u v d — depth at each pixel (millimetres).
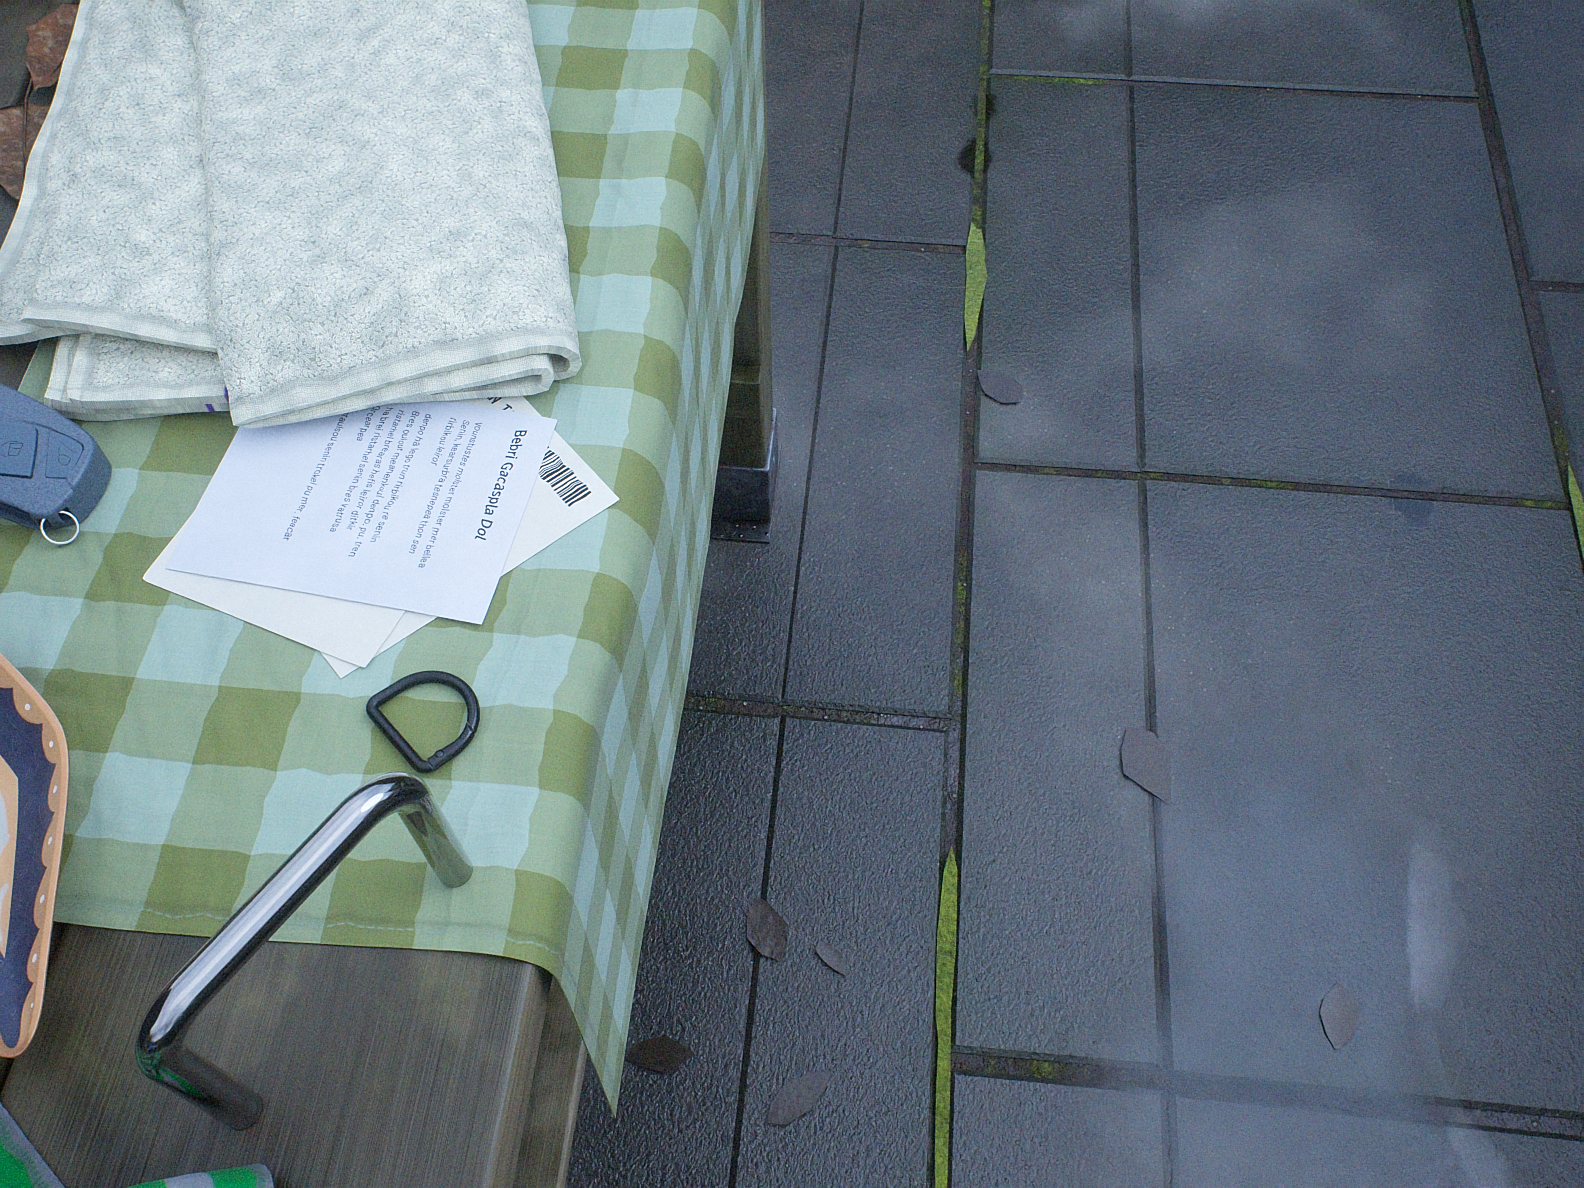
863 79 1805
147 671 451
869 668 1364
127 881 415
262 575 467
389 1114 381
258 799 428
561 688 444
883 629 1386
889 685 1354
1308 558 1428
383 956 404
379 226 507
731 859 1264
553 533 477
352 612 460
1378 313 1597
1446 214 1676
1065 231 1666
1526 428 1512
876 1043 1180
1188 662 1366
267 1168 365
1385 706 1341
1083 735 1326
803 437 1510
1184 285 1620
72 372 497
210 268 508
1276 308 1601
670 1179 1126
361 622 458
